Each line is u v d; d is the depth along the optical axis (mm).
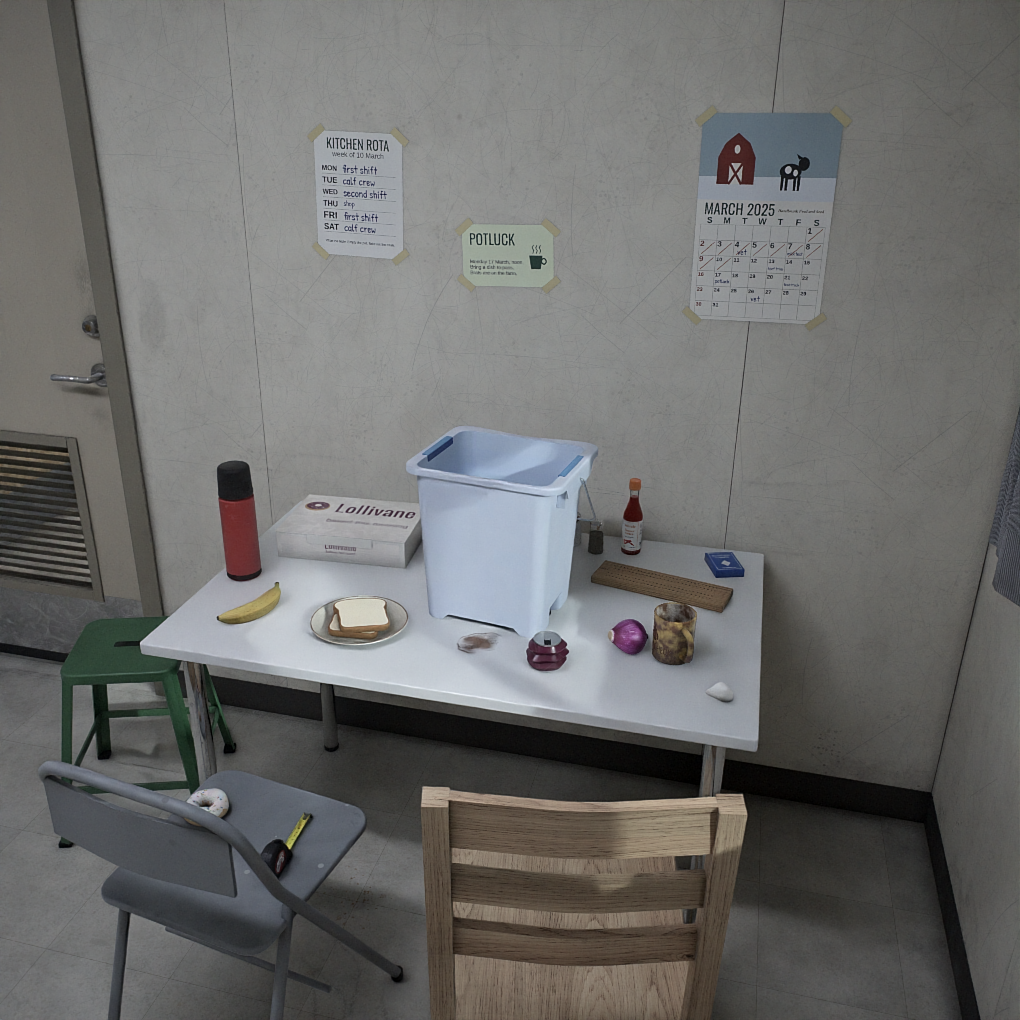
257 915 1685
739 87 2010
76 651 2421
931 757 2489
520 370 2364
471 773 2734
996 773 1991
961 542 2258
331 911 2278
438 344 2391
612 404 2339
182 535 2812
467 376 2404
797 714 2538
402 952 2173
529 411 2399
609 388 2326
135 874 1768
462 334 2366
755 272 2141
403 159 2239
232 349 2539
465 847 1255
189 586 2878
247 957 1907
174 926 1667
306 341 2476
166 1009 2035
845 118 1982
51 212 2599
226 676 2977
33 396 2845
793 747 2579
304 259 2393
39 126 2512
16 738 2858
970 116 1929
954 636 2350
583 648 1948
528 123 2140
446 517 1937
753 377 2232
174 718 2386
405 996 2069
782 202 2073
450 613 2031
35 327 2751
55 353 2768
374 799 2632
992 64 1886
